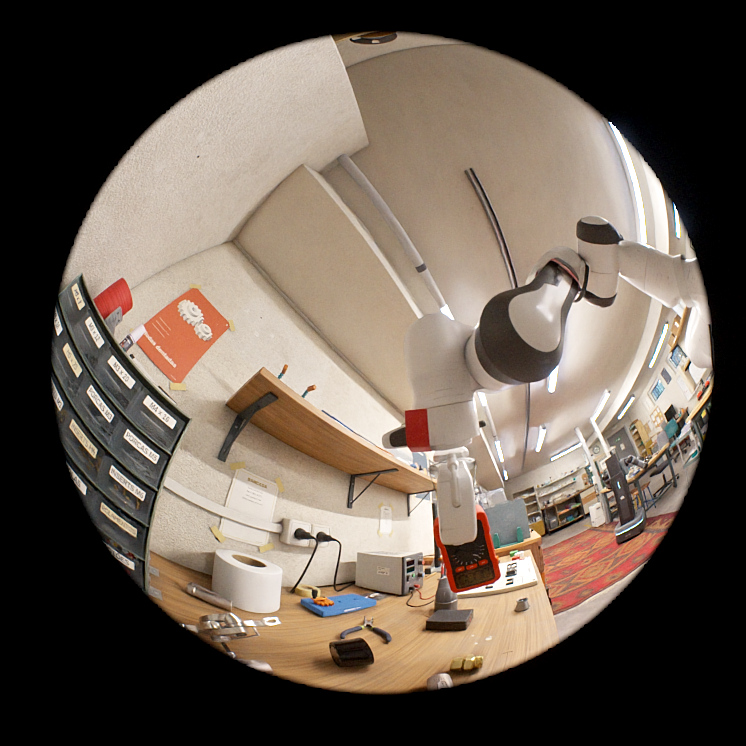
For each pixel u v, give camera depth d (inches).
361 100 13.69
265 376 13.65
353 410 38.60
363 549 22.29
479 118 14.31
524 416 83.44
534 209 27.06
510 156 19.59
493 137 17.23
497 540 24.66
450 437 7.96
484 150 20.29
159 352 11.29
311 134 11.75
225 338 20.09
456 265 39.78
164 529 4.70
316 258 29.22
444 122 17.02
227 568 5.31
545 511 121.04
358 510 26.57
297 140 11.59
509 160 20.41
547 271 6.90
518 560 14.10
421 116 16.58
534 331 5.29
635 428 87.71
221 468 13.66
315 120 9.26
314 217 24.44
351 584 14.79
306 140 12.55
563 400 75.72
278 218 23.82
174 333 13.42
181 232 10.83
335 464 25.97
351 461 24.56
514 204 27.66
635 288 28.66
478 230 33.59
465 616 4.57
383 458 23.27
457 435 7.93
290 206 22.71
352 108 9.33
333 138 15.08
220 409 16.52
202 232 14.76
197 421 13.52
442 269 40.75
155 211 4.93
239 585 4.63
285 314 32.27
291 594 8.55
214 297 19.77
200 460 12.04
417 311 40.24
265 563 8.82
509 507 29.81
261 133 7.02
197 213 10.88
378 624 5.47
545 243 32.02
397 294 33.75
